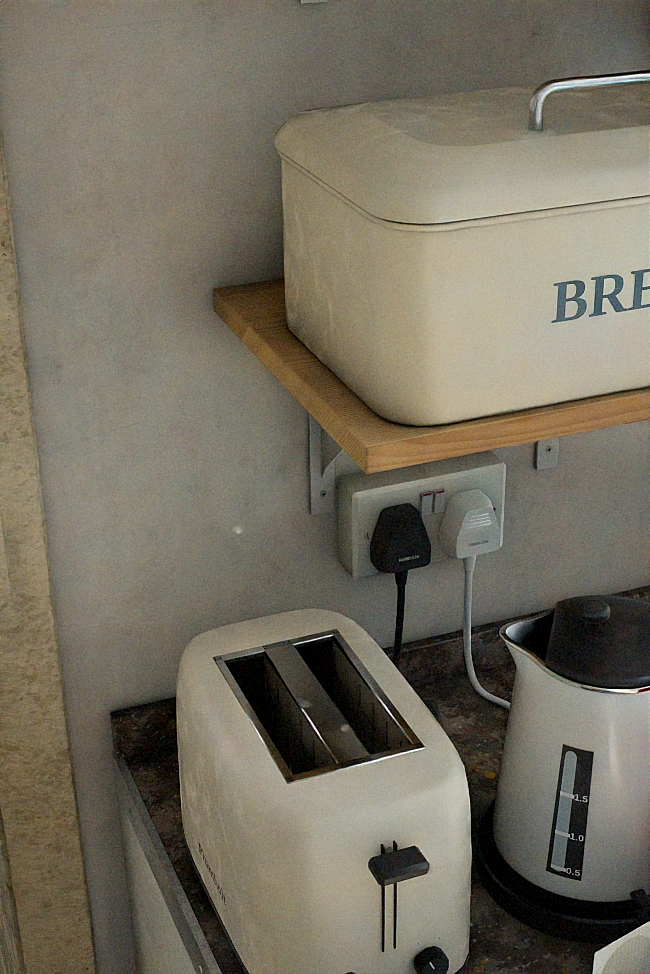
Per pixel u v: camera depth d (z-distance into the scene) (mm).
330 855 985
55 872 1359
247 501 1286
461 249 904
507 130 961
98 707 1320
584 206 919
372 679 1115
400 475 1308
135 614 1293
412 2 1148
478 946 1129
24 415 1158
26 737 1285
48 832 1337
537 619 1141
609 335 972
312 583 1348
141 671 1320
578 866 1113
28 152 1089
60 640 1276
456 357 936
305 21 1124
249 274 1196
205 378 1221
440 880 1029
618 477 1427
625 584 1489
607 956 1035
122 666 1311
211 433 1245
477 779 1305
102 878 1404
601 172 920
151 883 1287
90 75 1082
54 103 1081
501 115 996
